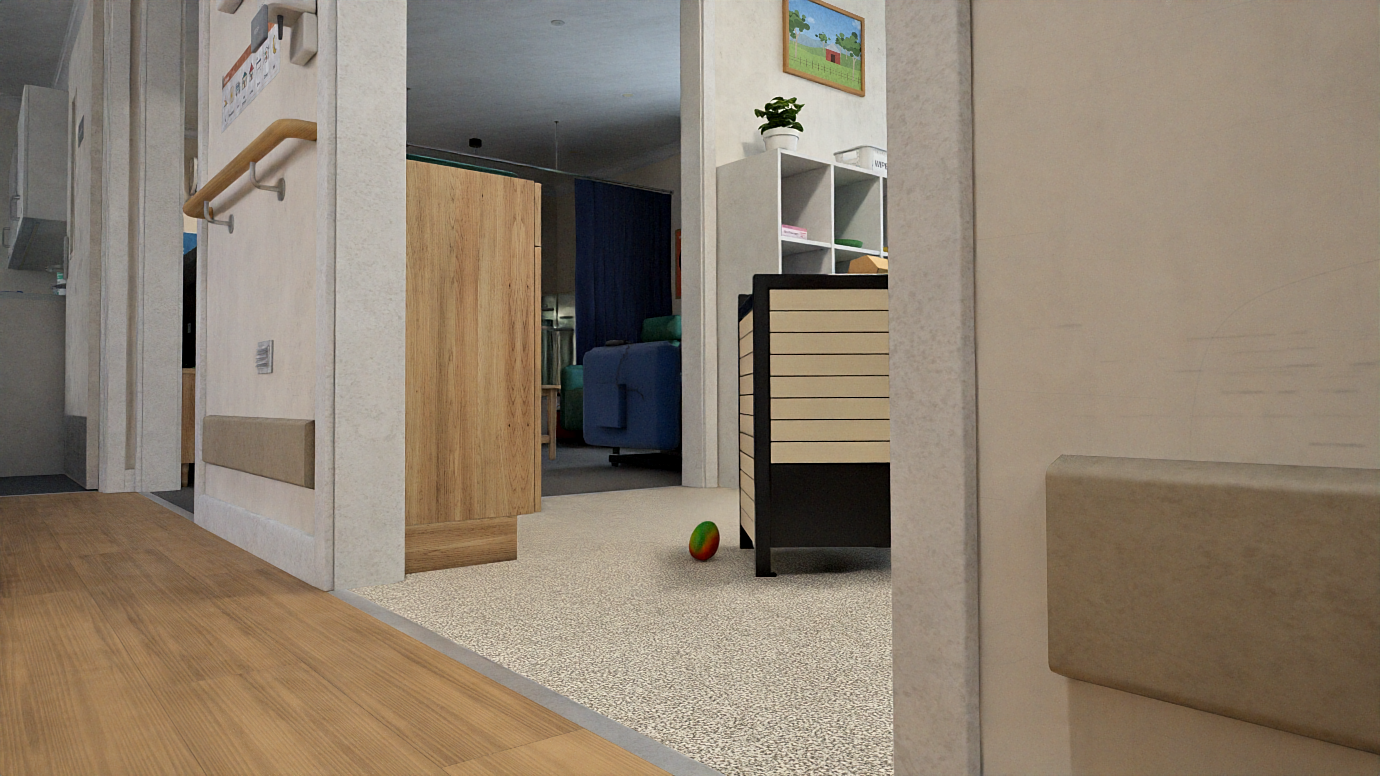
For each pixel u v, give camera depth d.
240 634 1.360
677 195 8.160
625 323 7.824
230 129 2.393
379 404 1.730
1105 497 0.521
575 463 5.034
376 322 1.730
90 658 1.235
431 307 1.875
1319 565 0.439
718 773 0.842
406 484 1.832
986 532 0.604
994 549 0.599
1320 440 0.456
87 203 3.678
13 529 2.503
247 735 0.947
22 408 4.354
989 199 0.606
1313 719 0.440
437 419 1.877
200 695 1.077
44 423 4.408
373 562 1.716
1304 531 0.444
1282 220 0.470
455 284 1.910
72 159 4.234
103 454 3.530
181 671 1.174
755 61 3.837
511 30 5.618
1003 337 0.596
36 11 5.314
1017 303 0.589
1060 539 0.542
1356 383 0.444
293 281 1.908
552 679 1.133
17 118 6.837
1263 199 0.477
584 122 7.482
